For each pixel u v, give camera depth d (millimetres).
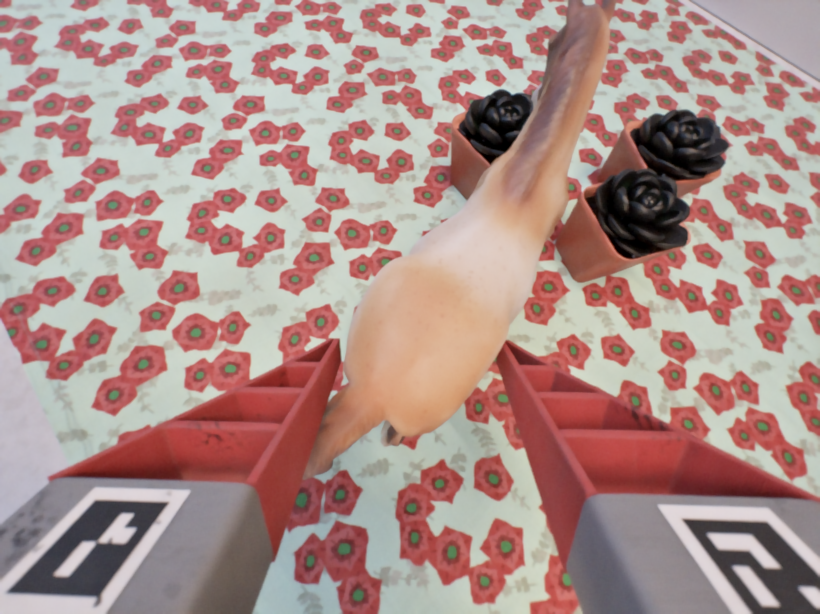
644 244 202
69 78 289
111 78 292
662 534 51
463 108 310
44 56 296
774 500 56
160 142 271
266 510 65
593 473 76
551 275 252
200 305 224
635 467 75
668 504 55
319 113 295
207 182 260
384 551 181
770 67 369
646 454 73
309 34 333
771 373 236
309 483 190
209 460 79
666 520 53
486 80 327
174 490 59
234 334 218
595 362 229
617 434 72
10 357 204
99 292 222
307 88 305
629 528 52
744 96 347
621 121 320
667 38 375
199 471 81
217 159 269
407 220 261
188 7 335
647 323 243
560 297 246
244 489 59
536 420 82
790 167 313
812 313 256
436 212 265
